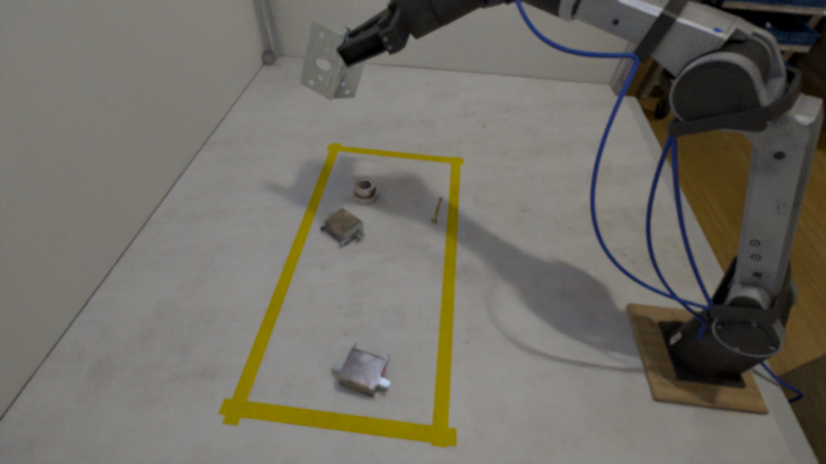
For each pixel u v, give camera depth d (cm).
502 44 101.9
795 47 210.9
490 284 63.2
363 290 61.7
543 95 101.7
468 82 104.8
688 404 51.6
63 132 52.1
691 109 35.3
